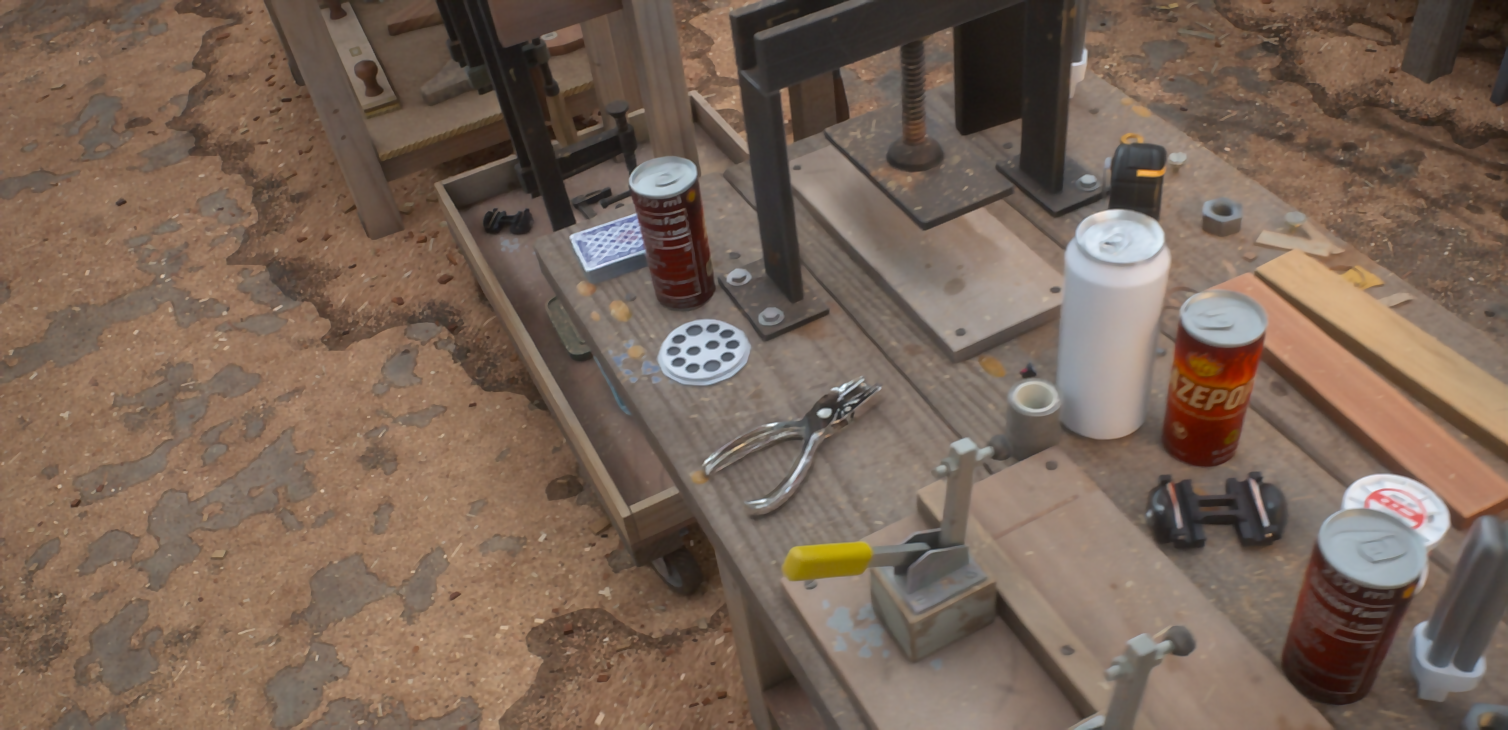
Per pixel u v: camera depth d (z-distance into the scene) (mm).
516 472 2017
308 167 2724
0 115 3055
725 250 1096
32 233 2663
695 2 3119
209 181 2743
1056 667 726
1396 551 663
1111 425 874
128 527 2015
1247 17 2802
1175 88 2628
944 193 980
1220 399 815
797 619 809
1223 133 2495
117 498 2065
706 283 1034
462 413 2130
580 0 1218
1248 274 981
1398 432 851
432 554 1911
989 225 1060
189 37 3258
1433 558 799
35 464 2144
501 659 1759
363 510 1991
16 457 2162
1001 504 837
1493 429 844
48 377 2310
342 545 1942
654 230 984
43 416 2232
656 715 1652
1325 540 672
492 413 2122
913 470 890
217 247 2558
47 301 2481
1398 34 2688
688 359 987
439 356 2243
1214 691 722
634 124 2328
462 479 2018
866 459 902
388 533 1950
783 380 970
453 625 1810
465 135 2469
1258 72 2641
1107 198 1095
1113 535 810
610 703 1680
